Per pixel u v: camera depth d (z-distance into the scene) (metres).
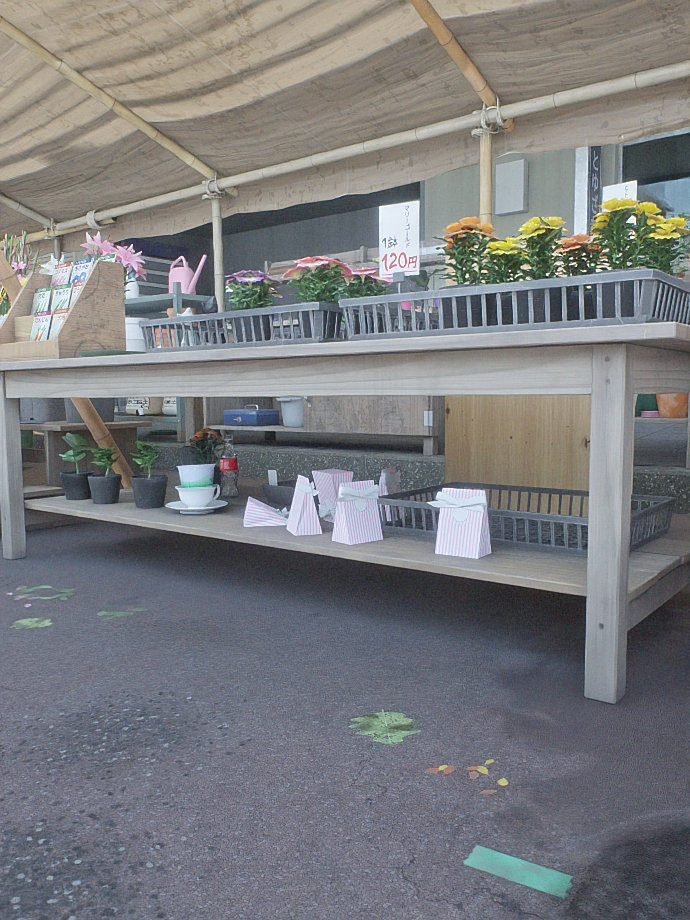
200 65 3.318
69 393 1.821
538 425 2.021
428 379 1.212
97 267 1.928
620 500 1.037
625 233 1.050
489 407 2.073
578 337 1.022
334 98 3.426
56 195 4.936
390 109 3.453
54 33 3.379
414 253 1.284
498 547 1.413
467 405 2.098
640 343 1.057
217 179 4.321
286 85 3.369
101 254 2.633
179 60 3.317
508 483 2.070
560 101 3.089
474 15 2.828
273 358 1.412
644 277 0.982
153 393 1.631
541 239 1.125
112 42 3.314
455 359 1.180
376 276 1.533
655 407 3.121
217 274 4.487
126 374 1.682
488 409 2.074
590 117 3.197
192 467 1.818
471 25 2.886
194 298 4.515
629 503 1.064
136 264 2.565
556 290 1.125
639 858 0.716
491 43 2.955
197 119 3.764
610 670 1.063
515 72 3.086
